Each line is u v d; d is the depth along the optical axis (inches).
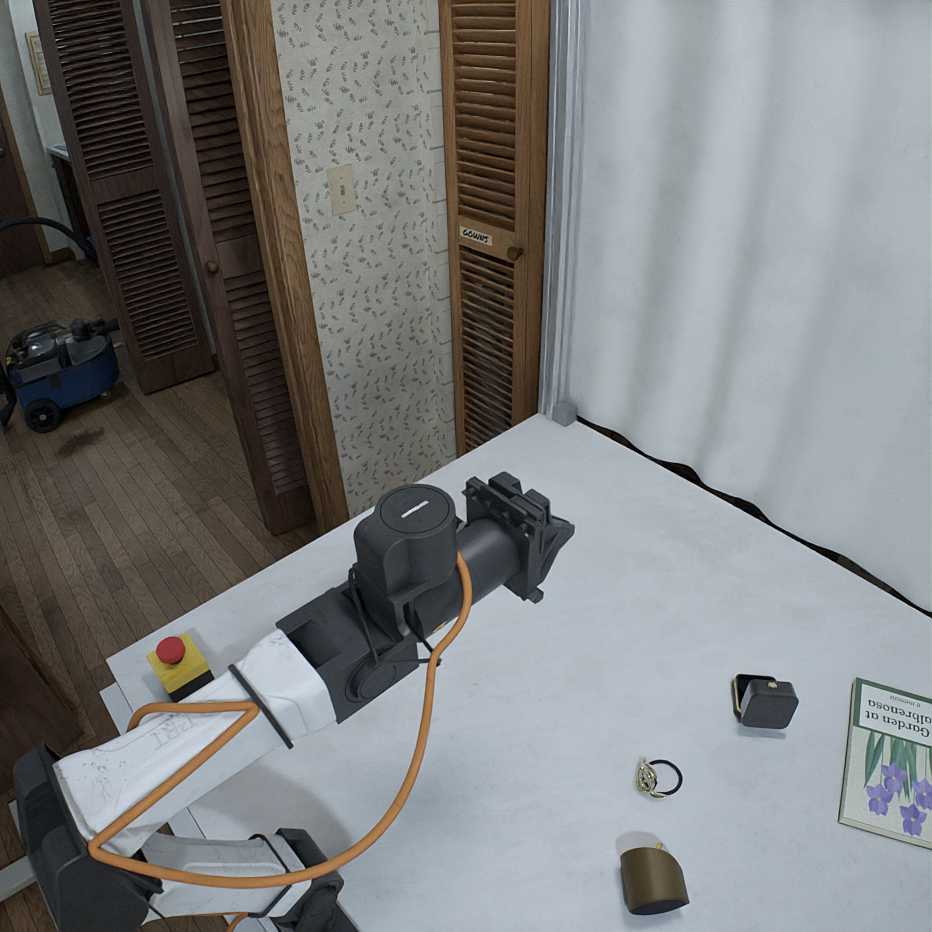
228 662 37.13
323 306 64.86
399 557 17.43
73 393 111.21
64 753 62.54
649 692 34.68
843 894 25.05
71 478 100.21
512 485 21.38
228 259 65.27
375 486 82.18
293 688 16.54
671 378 46.23
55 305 159.00
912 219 29.44
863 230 31.83
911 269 30.64
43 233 181.93
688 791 30.01
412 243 68.59
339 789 30.95
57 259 188.60
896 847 26.34
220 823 29.45
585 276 48.32
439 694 35.23
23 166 169.22
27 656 58.63
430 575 18.17
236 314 69.36
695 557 42.44
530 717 33.89
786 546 42.76
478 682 35.76
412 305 72.66
